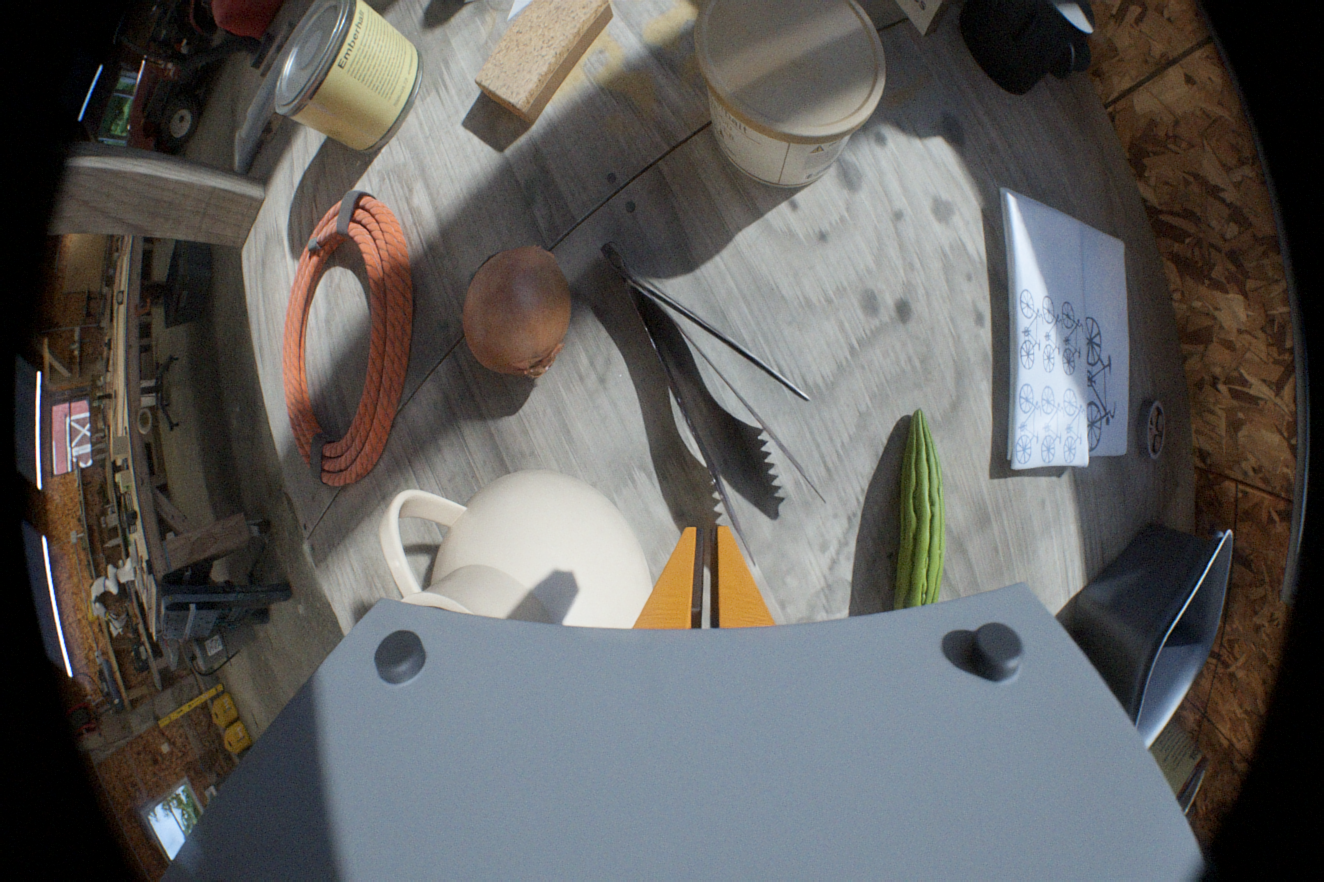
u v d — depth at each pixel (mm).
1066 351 232
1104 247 212
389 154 310
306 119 216
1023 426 244
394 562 164
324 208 328
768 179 260
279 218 343
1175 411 211
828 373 279
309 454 333
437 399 324
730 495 297
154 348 2128
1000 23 171
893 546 284
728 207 277
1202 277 132
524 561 190
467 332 245
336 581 370
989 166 239
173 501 2180
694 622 86
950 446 270
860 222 265
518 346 242
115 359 763
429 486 333
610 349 299
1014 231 226
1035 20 133
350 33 191
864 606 291
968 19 206
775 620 302
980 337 258
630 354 297
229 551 1382
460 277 310
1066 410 234
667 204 283
